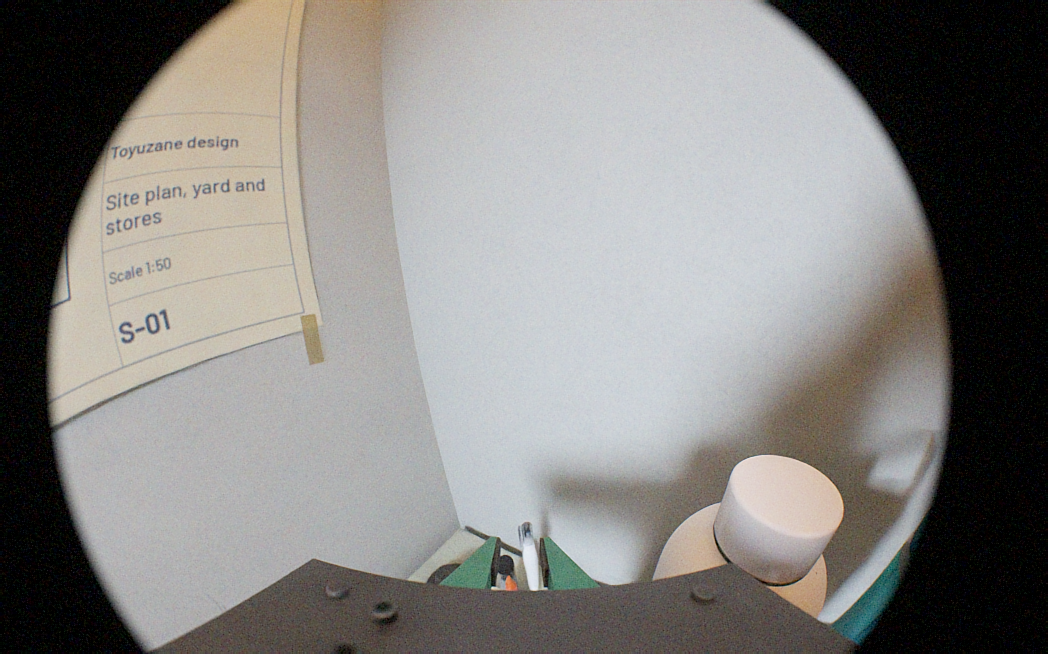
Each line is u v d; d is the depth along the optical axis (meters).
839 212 0.083
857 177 0.065
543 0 0.120
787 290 0.121
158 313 0.119
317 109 0.191
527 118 0.177
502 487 0.336
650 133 0.136
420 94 0.220
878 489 0.091
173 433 0.132
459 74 0.189
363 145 0.247
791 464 0.072
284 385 0.215
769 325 0.134
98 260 0.067
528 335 0.246
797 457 0.137
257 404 0.194
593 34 0.120
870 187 0.060
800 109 0.071
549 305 0.225
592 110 0.150
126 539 0.080
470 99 0.195
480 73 0.179
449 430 0.361
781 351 0.133
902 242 0.055
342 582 0.051
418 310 0.322
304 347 0.230
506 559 0.254
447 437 0.369
